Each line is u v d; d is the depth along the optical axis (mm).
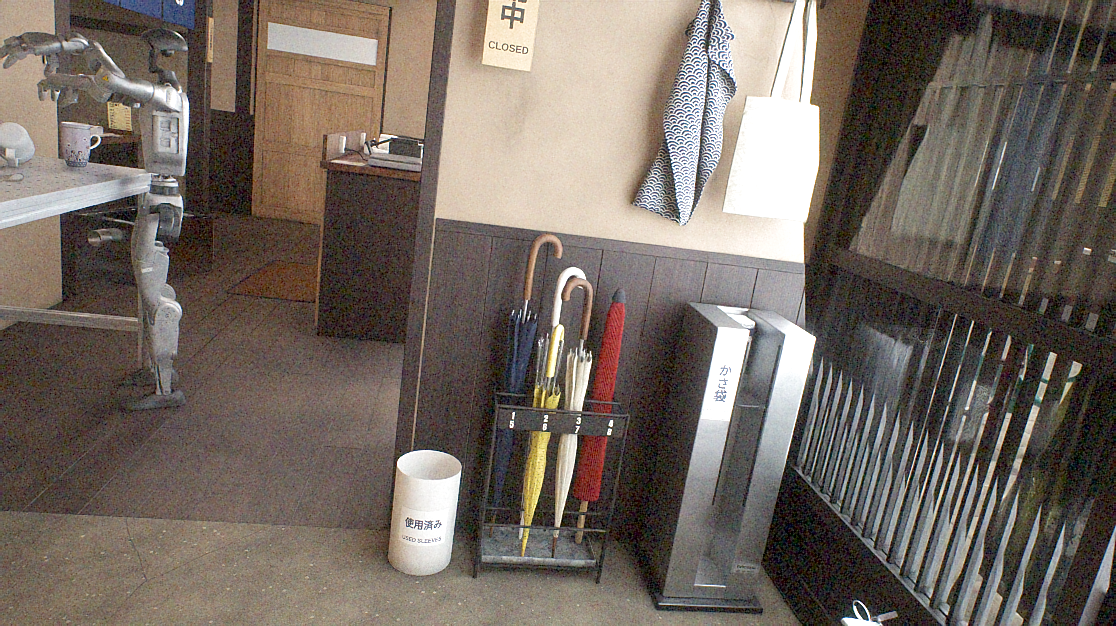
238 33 6263
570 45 1788
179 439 2409
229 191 6596
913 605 1508
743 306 2032
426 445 2013
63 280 3575
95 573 1720
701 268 1986
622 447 1868
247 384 2930
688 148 1795
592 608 1861
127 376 2776
